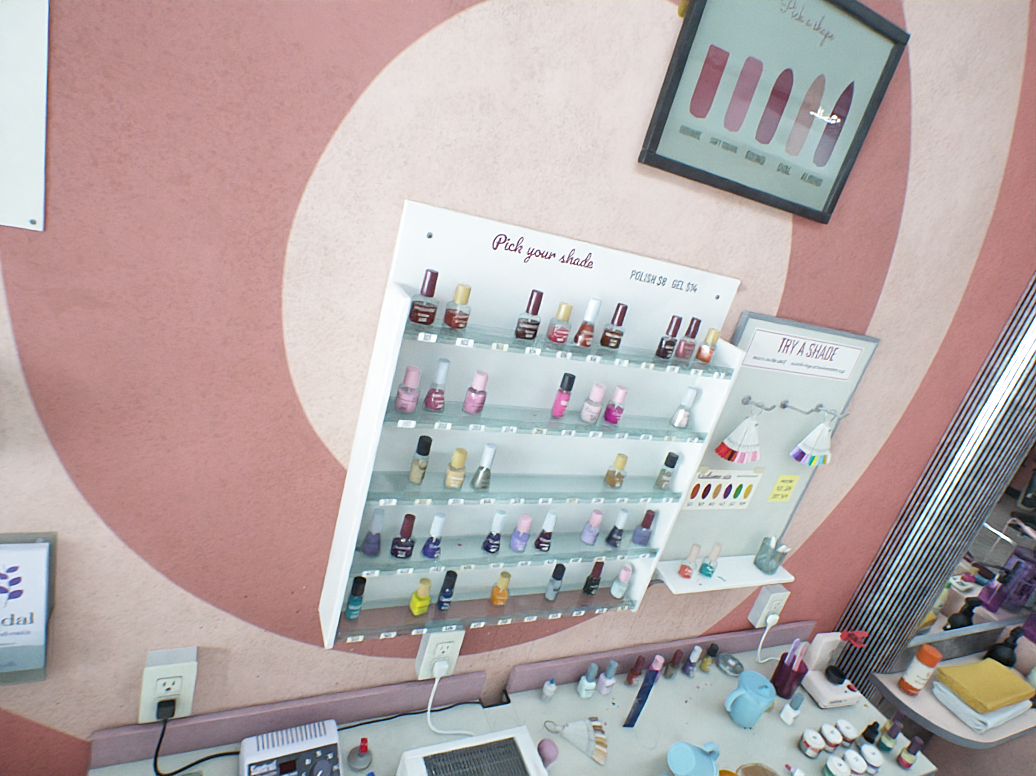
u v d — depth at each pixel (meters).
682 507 1.325
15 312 0.697
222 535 0.919
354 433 0.940
